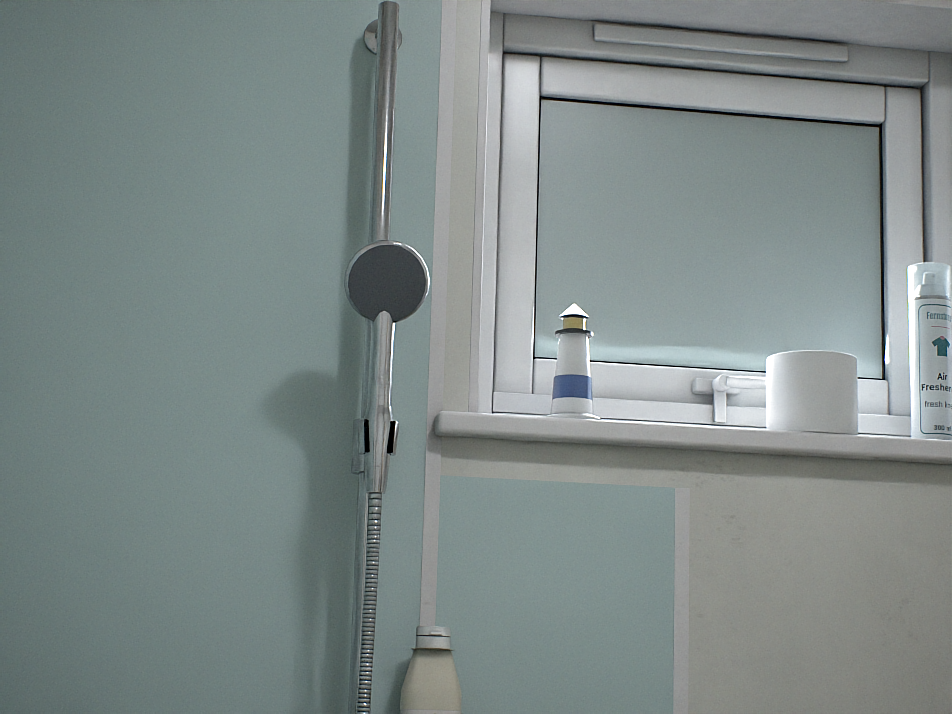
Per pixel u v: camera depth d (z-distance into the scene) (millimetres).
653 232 2495
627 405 2405
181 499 2137
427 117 2273
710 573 2226
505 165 2462
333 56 2268
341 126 2253
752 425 2428
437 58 2290
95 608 2099
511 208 2452
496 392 2381
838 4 2418
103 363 2152
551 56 2512
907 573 2266
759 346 2488
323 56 2266
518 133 2473
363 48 2277
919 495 2287
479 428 2178
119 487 2128
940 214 2528
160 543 2124
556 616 2182
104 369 2151
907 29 2496
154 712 2088
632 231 2490
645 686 2184
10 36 2208
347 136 2252
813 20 2474
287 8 2271
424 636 2086
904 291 2520
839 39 2538
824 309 2513
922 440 2266
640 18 2485
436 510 2182
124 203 2192
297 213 2224
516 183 2459
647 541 2217
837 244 2534
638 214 2496
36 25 2216
